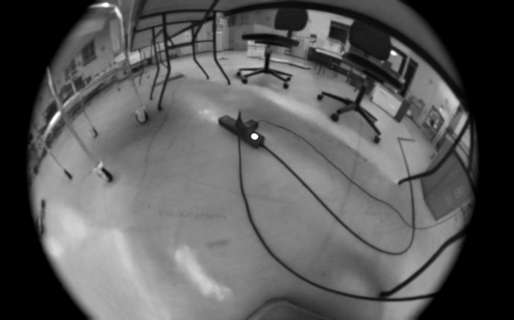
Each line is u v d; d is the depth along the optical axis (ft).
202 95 2.731
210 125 1.915
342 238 0.950
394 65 9.305
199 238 0.926
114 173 1.187
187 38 17.843
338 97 2.691
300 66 7.497
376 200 1.213
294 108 2.521
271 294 0.659
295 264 0.828
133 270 0.567
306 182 1.365
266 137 1.802
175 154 1.495
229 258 0.848
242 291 0.672
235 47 25.792
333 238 0.960
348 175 1.466
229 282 0.715
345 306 0.462
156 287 0.544
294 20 2.256
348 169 1.535
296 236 0.991
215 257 0.841
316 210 1.155
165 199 1.107
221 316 0.495
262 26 19.842
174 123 1.939
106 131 1.836
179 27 2.448
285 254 0.889
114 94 4.508
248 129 1.569
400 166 1.736
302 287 0.686
